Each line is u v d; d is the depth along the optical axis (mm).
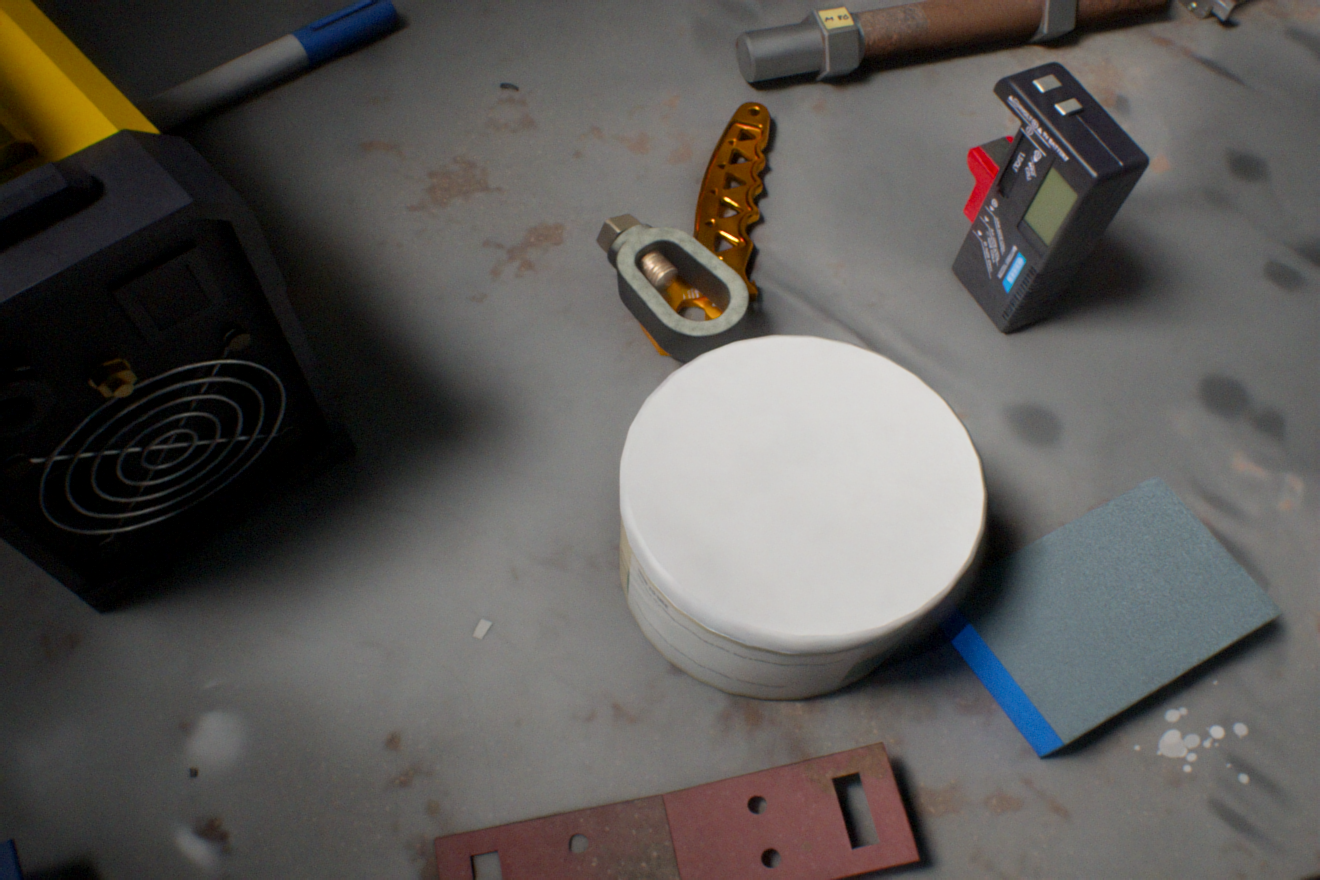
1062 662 402
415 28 566
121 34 554
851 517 360
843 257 512
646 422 372
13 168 304
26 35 327
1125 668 402
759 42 536
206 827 386
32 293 286
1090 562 420
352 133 532
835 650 351
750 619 342
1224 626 411
